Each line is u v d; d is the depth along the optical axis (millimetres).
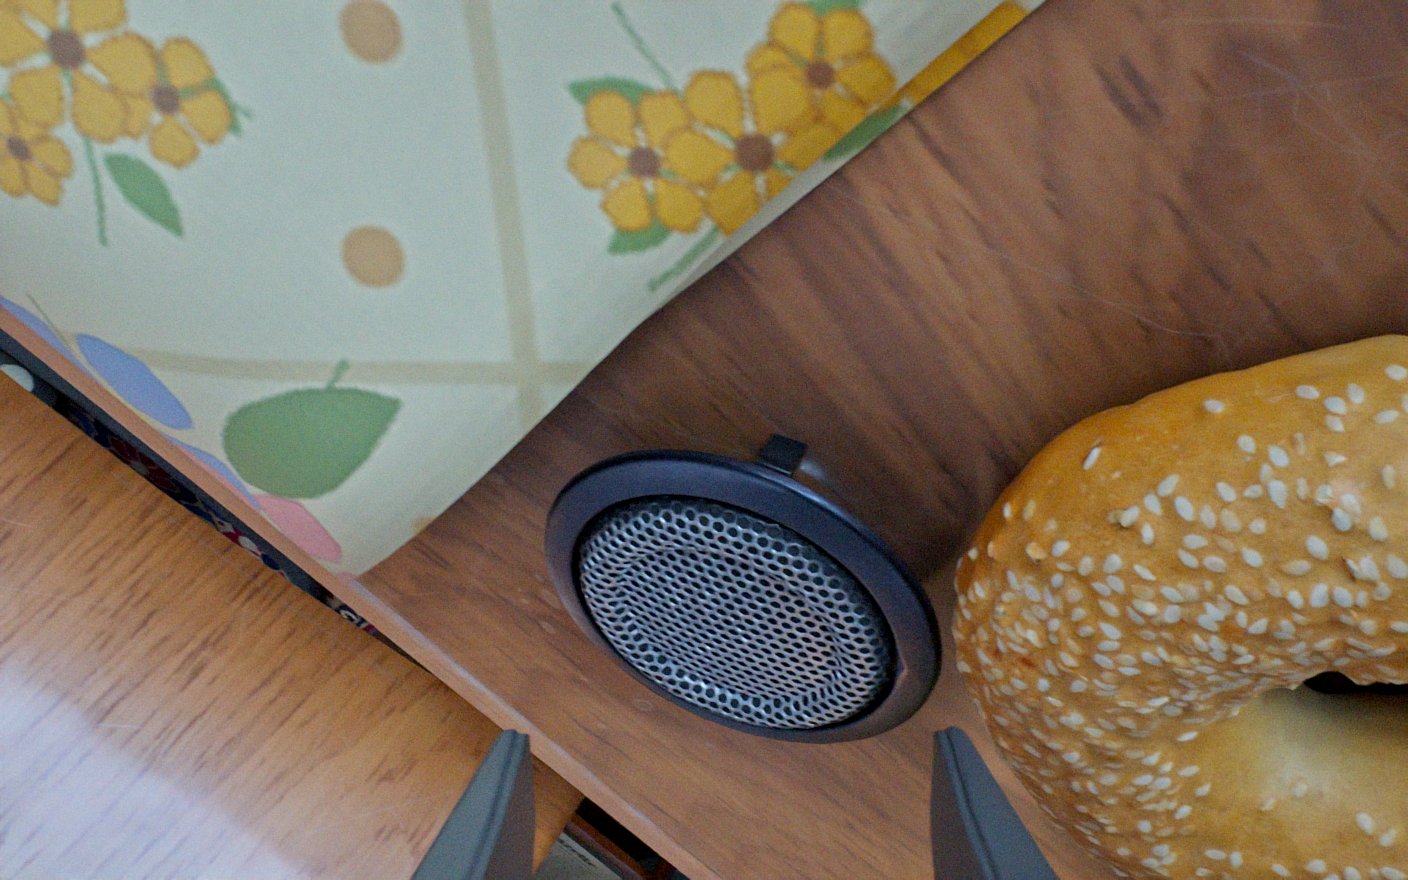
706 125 128
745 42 121
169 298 150
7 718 307
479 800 115
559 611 211
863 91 120
